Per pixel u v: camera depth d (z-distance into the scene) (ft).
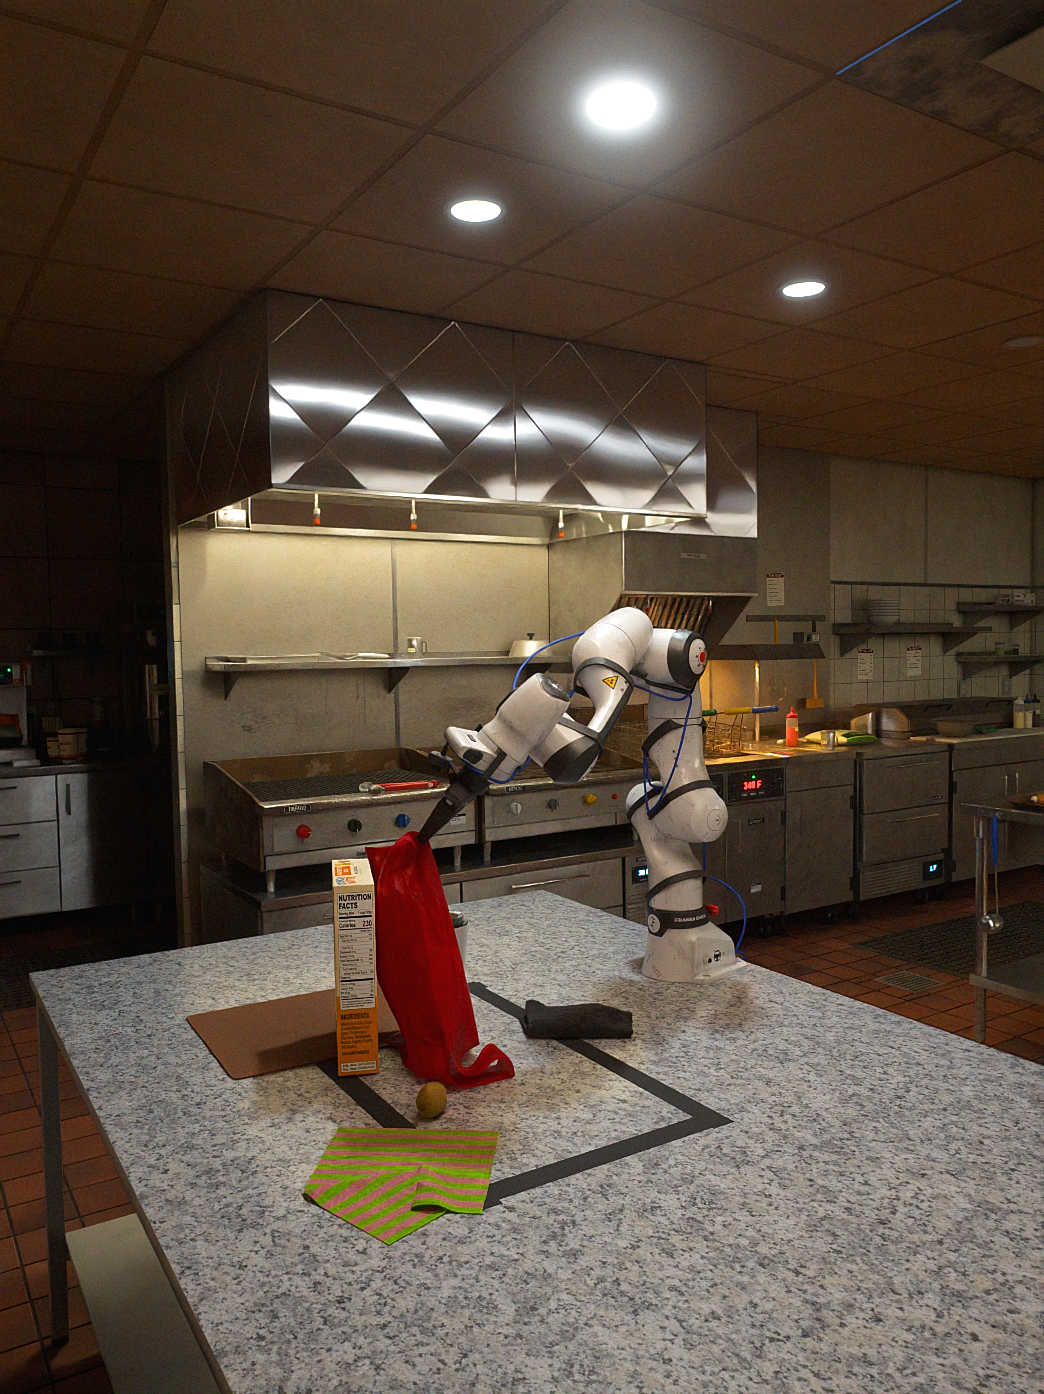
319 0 5.976
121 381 14.344
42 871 17.344
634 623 6.283
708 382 14.914
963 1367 3.173
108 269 10.150
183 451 13.631
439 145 7.728
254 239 9.451
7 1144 10.321
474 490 12.139
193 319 11.710
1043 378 15.010
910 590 22.303
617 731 17.199
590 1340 3.323
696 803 6.602
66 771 17.399
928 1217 3.998
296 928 12.272
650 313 11.746
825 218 9.177
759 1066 5.443
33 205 8.657
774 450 19.972
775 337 12.756
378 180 8.292
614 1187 4.255
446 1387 3.122
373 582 15.668
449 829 13.478
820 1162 4.433
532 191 8.537
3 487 19.013
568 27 6.277
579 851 14.579
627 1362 3.219
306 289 10.786
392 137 7.597
